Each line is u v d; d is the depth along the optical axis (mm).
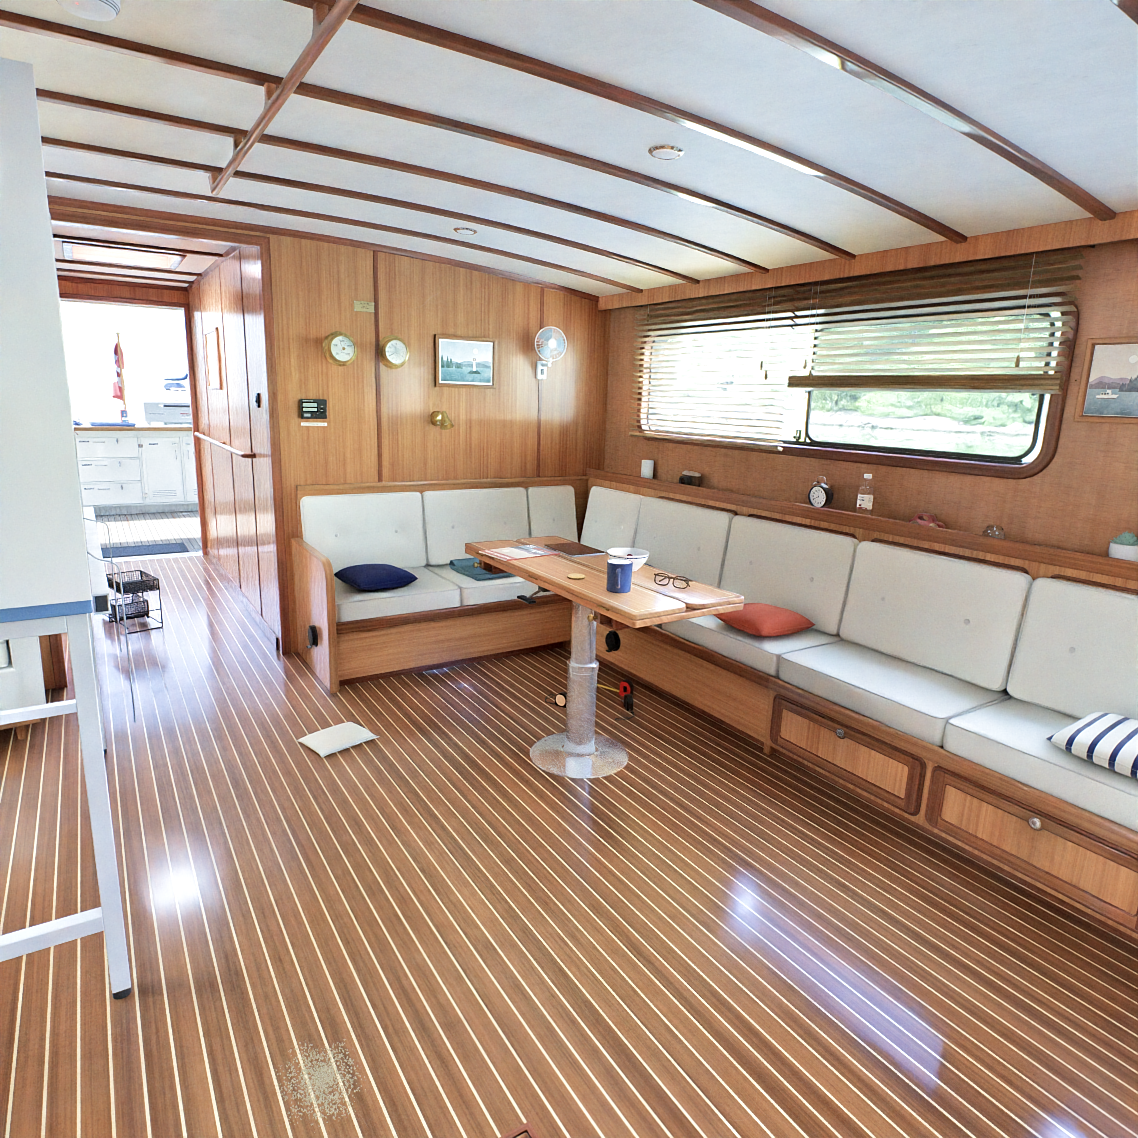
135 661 3639
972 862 2239
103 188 2798
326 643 3322
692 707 3296
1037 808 2029
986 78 1556
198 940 1822
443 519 4016
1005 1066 1542
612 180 2411
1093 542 2400
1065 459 2447
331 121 2026
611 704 3315
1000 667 2451
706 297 3722
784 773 2745
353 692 3354
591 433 4548
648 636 3436
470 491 4105
